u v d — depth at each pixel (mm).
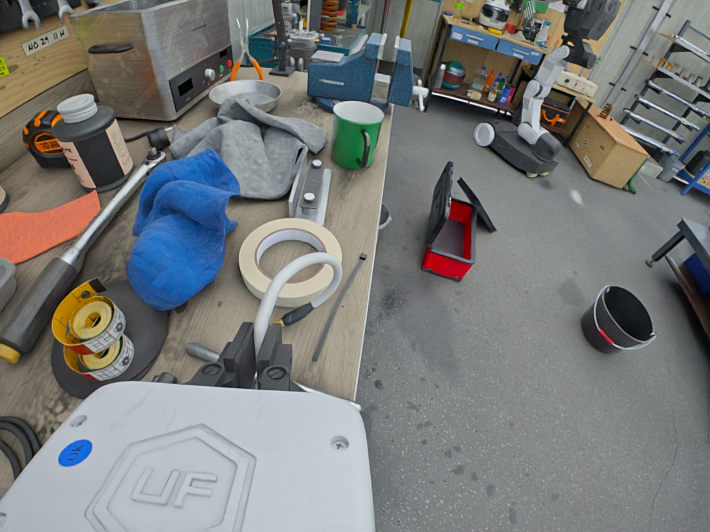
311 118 586
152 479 61
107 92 460
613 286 1362
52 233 320
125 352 239
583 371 1277
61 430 69
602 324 1276
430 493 915
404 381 1165
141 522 51
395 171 2063
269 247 363
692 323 1583
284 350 157
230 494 61
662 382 1276
